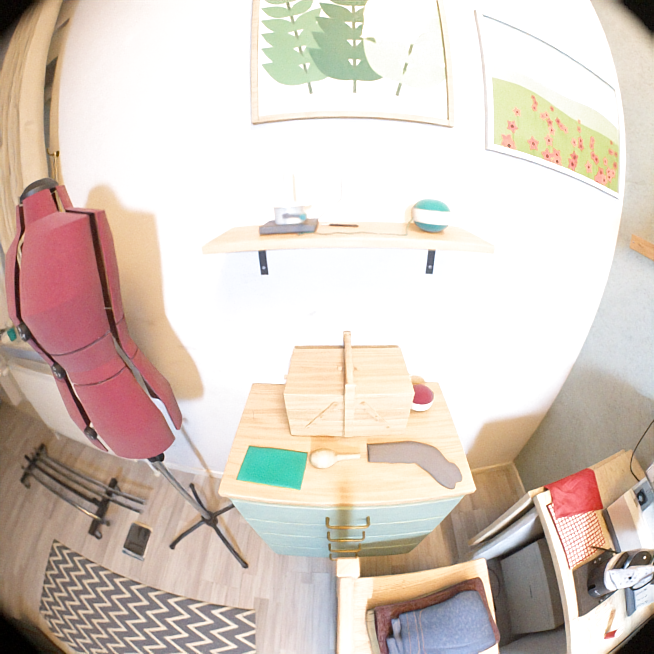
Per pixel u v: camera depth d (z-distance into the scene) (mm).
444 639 257
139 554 776
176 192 569
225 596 701
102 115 422
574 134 404
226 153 525
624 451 451
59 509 801
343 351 742
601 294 654
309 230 494
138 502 949
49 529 648
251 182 564
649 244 383
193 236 630
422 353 797
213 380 884
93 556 658
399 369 669
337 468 603
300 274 682
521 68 341
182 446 1138
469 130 472
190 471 1255
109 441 479
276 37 365
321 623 625
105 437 471
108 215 585
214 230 624
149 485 1148
